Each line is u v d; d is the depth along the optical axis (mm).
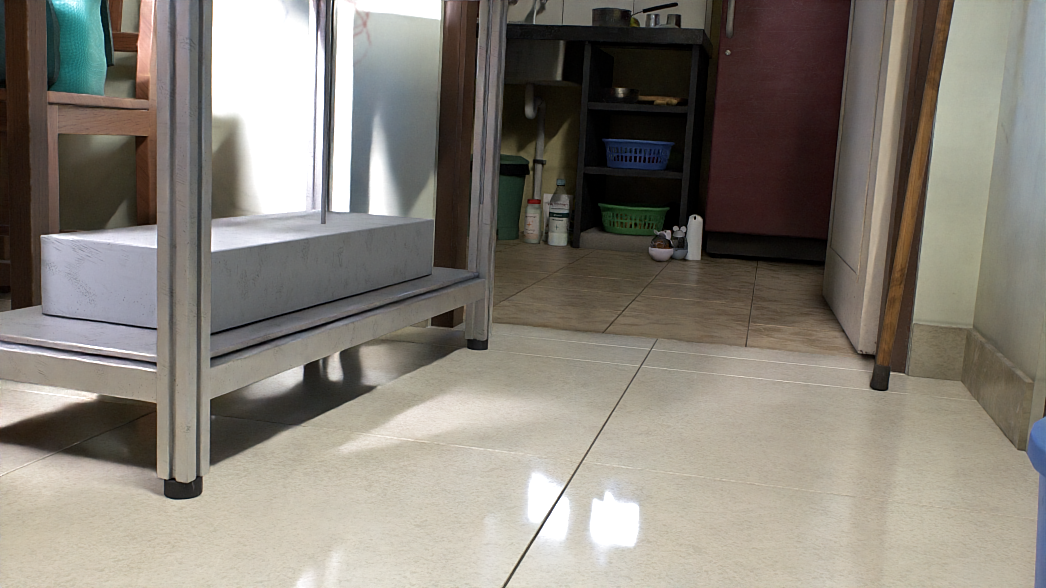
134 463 1193
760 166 3616
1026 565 1031
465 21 2043
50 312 1275
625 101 3828
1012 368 1519
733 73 3596
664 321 2356
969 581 984
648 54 4254
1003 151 1749
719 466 1300
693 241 3668
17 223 1676
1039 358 1420
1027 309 1500
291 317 1353
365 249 1574
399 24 2060
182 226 1039
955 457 1395
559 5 4314
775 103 3575
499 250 3658
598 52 3913
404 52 2066
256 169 2180
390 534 1023
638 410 1553
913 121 1865
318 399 1518
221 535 998
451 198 2099
